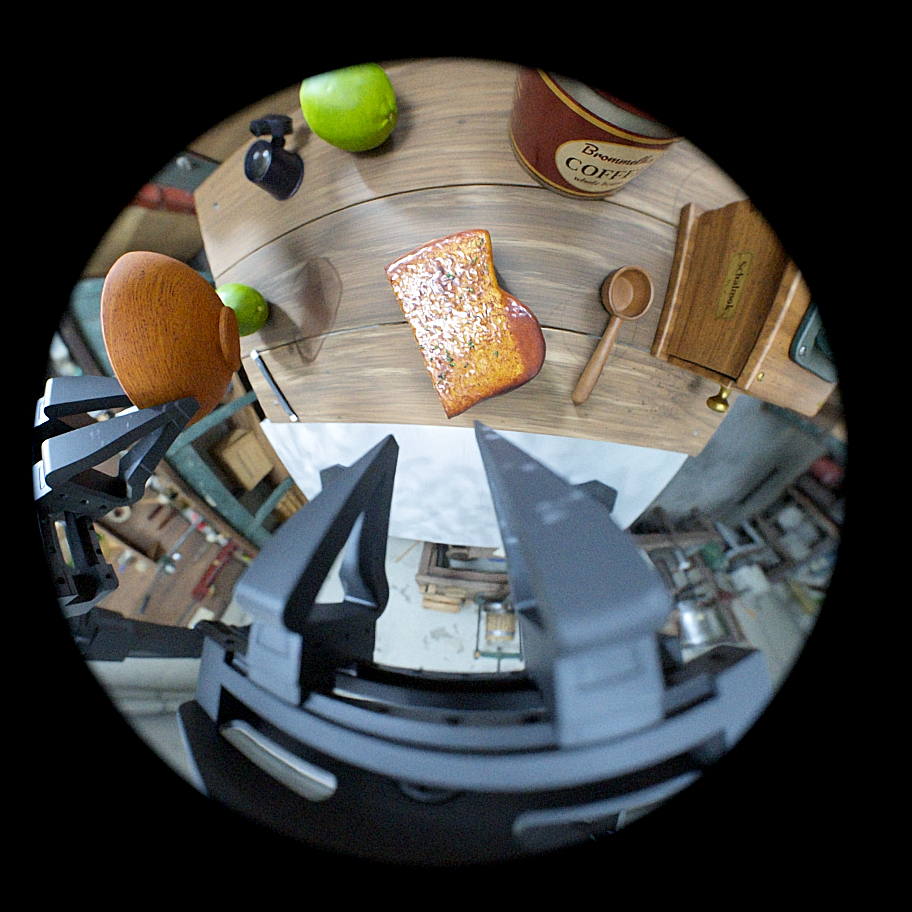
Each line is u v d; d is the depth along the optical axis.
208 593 0.721
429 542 1.394
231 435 1.046
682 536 0.950
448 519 0.538
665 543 0.944
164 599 0.564
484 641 1.222
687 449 0.166
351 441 0.404
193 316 0.051
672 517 1.282
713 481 0.923
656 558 1.050
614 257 0.083
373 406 0.214
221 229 0.078
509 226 0.089
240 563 1.240
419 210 0.088
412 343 0.163
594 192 0.052
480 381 0.134
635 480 0.345
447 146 0.053
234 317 0.086
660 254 0.067
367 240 0.105
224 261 0.102
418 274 0.090
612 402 0.161
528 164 0.052
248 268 0.112
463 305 0.102
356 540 0.069
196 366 0.063
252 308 0.116
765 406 0.444
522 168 0.058
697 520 1.178
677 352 0.095
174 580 0.664
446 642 1.232
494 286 0.091
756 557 0.733
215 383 0.082
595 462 0.337
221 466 0.983
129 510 0.459
